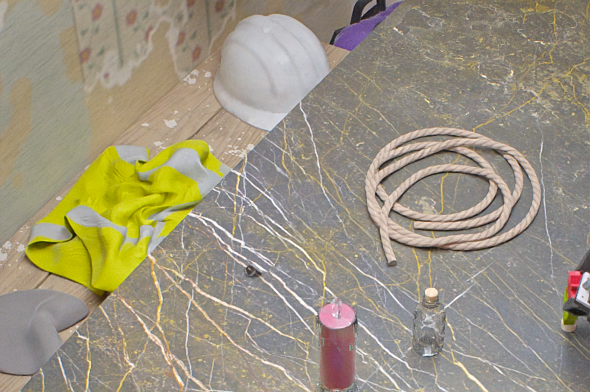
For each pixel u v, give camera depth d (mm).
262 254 1773
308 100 1984
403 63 2044
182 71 2451
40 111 2116
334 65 2477
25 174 2155
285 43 2300
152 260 1768
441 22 2117
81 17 2098
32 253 2151
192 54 2456
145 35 2288
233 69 2338
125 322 1697
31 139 2128
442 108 1970
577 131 1937
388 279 1741
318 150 1908
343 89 2001
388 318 1697
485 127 1941
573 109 1971
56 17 2039
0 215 2142
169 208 2138
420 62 2045
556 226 1805
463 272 1749
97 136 2297
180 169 2141
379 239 1789
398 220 1813
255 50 2302
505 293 1724
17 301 2077
